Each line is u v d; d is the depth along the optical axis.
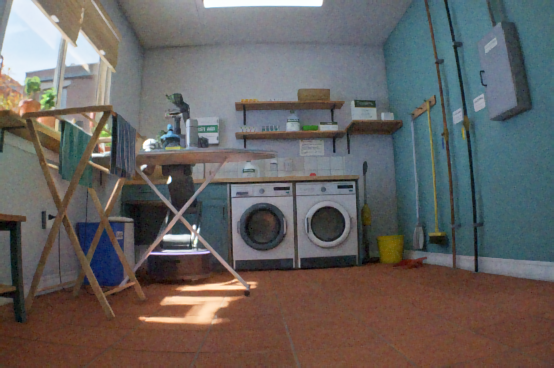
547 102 1.954
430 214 3.749
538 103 2.042
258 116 4.730
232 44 4.813
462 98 2.888
